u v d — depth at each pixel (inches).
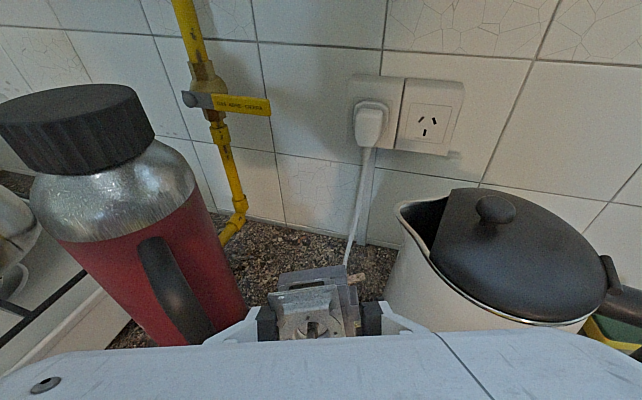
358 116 10.47
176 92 15.16
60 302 11.40
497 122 11.86
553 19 9.36
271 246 17.93
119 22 13.45
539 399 2.73
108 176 6.09
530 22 9.55
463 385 2.93
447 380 3.00
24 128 5.00
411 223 9.15
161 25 13.00
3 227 10.52
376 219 17.28
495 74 10.77
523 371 3.12
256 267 16.59
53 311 11.09
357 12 10.67
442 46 10.65
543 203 13.68
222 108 11.65
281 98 13.76
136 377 3.11
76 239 6.17
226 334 4.49
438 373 3.11
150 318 8.59
